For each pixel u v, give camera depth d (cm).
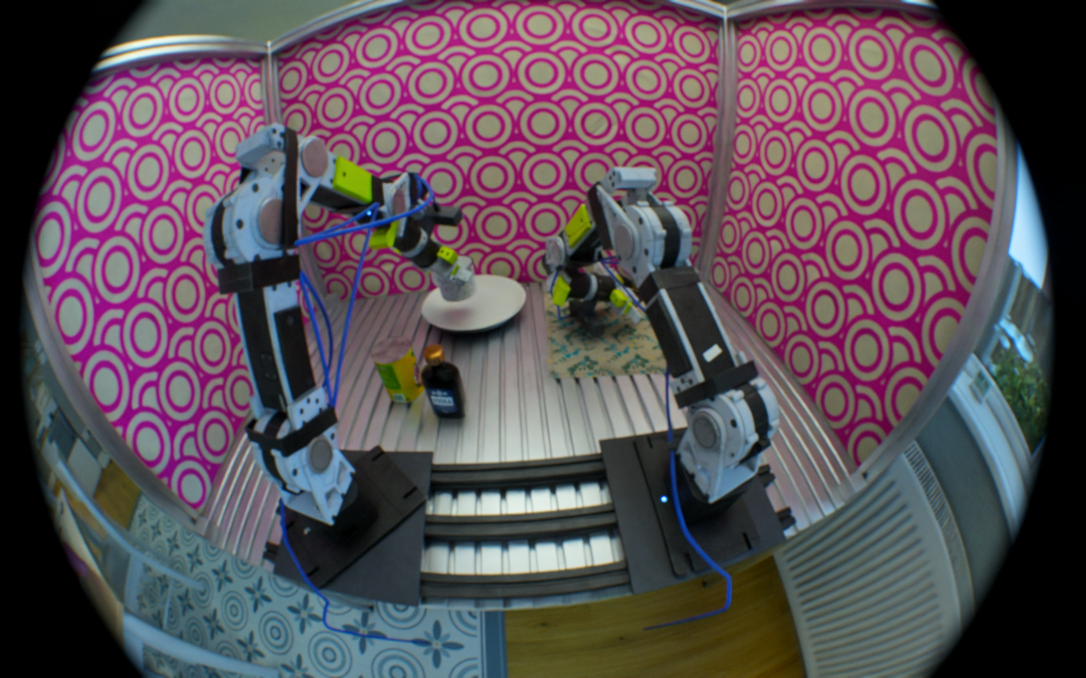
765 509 32.5
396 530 33.8
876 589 25.9
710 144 68.7
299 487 23.8
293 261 23.2
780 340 60.9
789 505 34.9
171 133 21.4
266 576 72.2
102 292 13.6
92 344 11.6
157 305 27.4
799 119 40.1
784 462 41.1
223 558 70.2
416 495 37.2
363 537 31.6
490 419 53.4
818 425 45.5
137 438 19.7
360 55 48.3
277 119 50.8
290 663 45.8
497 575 30.4
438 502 41.0
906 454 31.8
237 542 29.2
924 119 11.6
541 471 42.0
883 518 33.2
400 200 41.6
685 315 31.8
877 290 32.3
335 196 30.8
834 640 29.4
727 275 80.7
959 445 19.6
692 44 51.4
